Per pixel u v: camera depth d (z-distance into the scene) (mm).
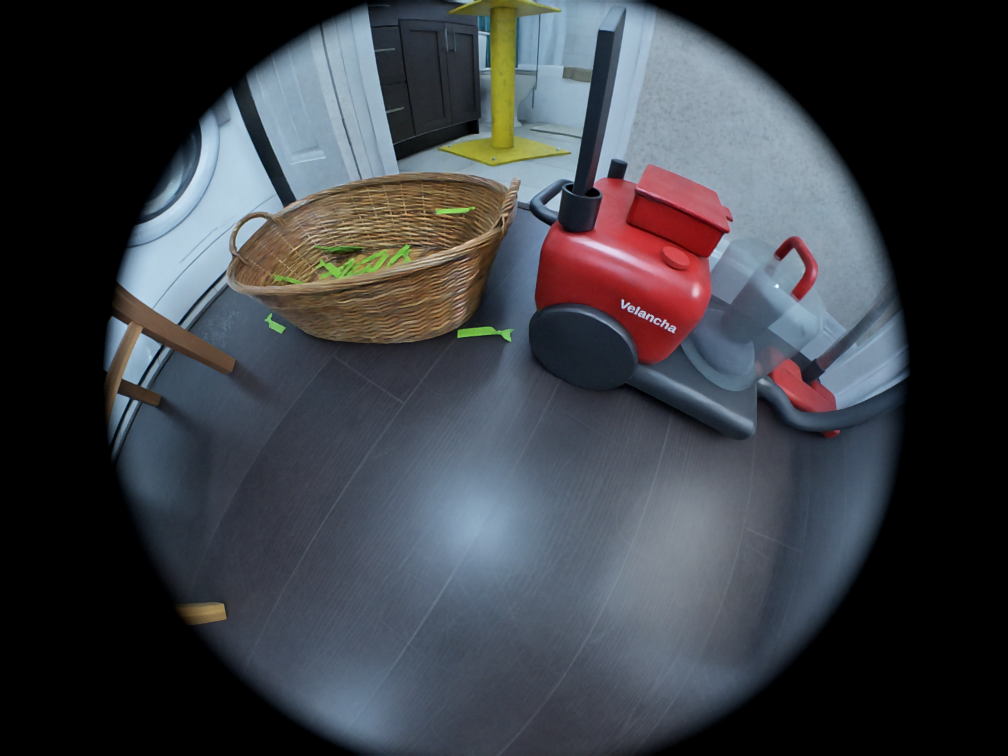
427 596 246
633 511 297
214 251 497
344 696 156
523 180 778
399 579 254
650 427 353
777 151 206
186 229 366
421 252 532
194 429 323
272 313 468
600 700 172
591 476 321
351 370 394
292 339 429
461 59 749
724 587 231
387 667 192
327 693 153
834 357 280
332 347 418
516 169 843
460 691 184
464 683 190
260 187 531
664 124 298
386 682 180
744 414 287
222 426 333
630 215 221
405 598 243
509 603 245
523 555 274
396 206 467
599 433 349
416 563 265
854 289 247
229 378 384
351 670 182
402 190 444
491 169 841
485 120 1381
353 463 322
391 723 144
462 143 1060
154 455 277
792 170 210
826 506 258
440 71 728
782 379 347
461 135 1206
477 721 159
